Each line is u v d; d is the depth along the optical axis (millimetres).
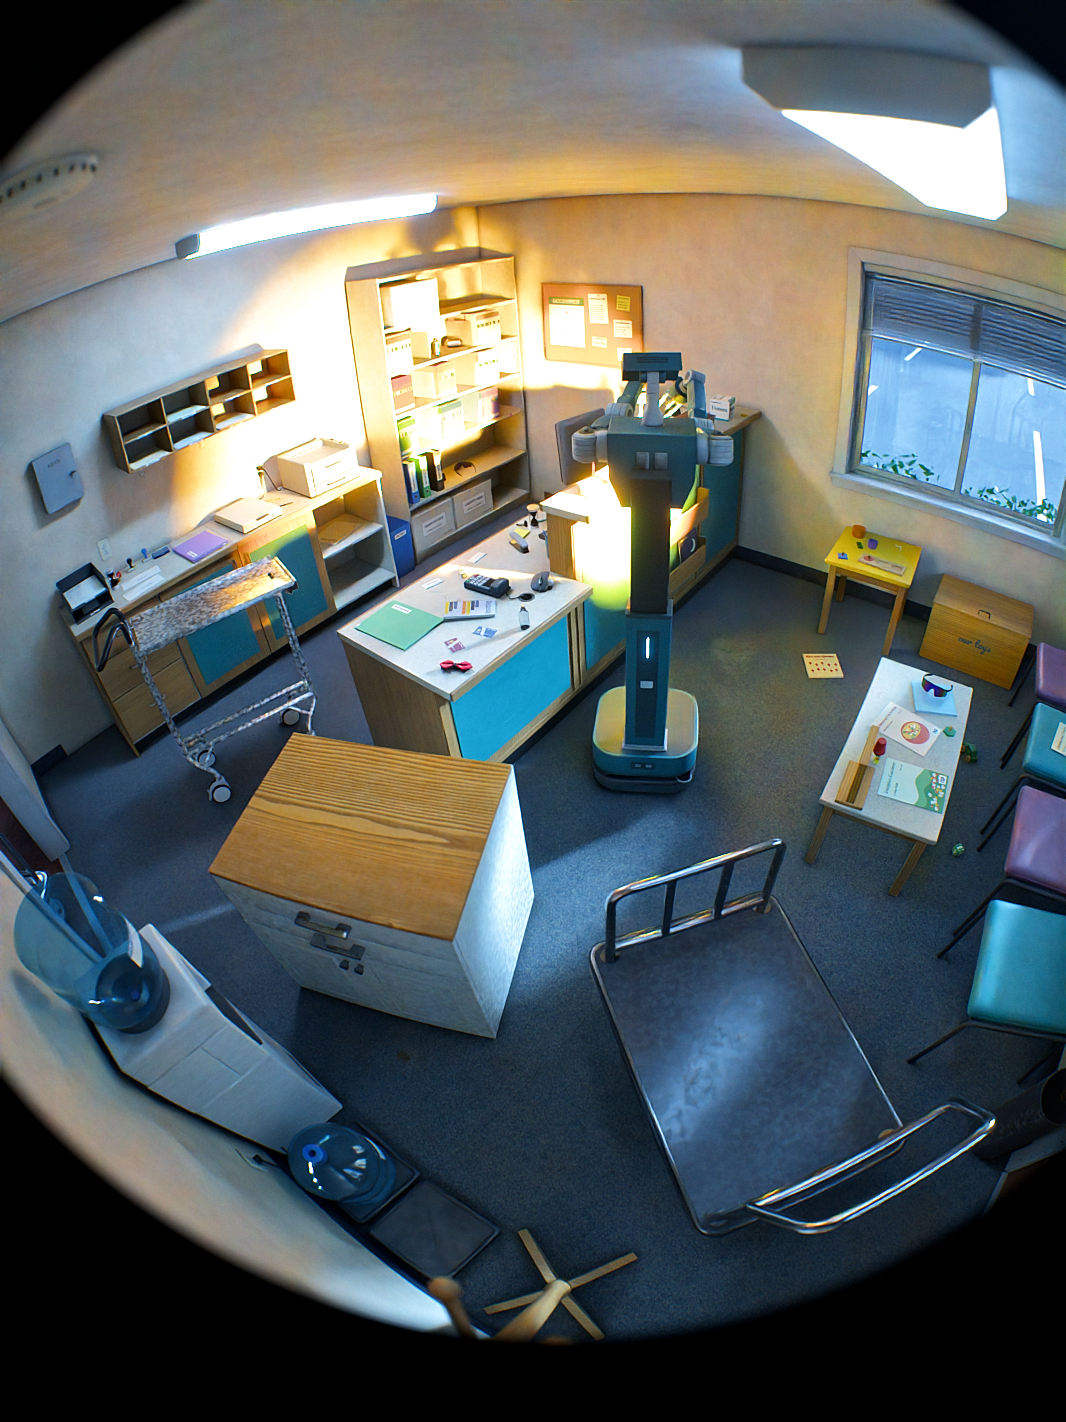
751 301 3445
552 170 1863
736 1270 1085
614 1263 1118
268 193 1293
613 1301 1032
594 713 3249
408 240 3863
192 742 2834
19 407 2245
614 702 2923
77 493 2648
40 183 375
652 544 2164
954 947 1961
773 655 3546
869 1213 1162
